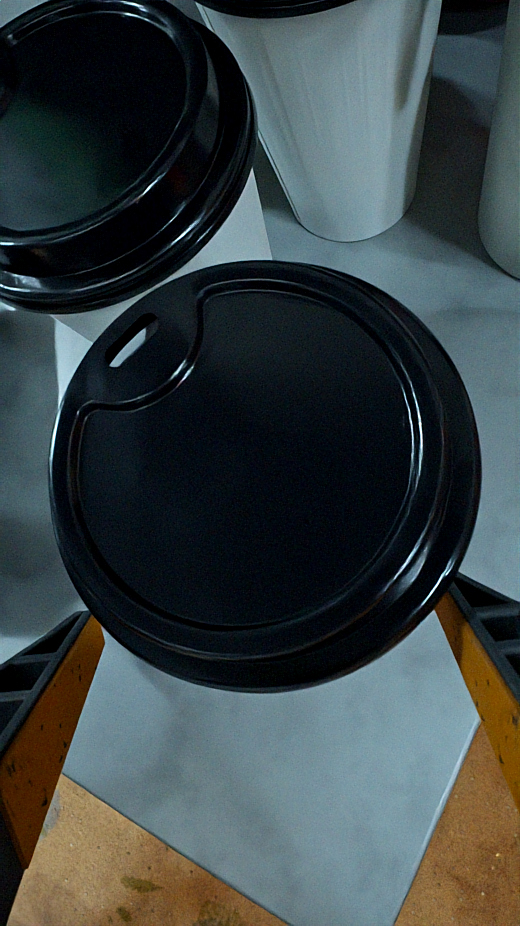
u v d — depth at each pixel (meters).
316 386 0.117
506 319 0.261
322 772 0.235
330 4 0.157
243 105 0.148
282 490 0.113
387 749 0.232
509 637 0.114
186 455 0.119
